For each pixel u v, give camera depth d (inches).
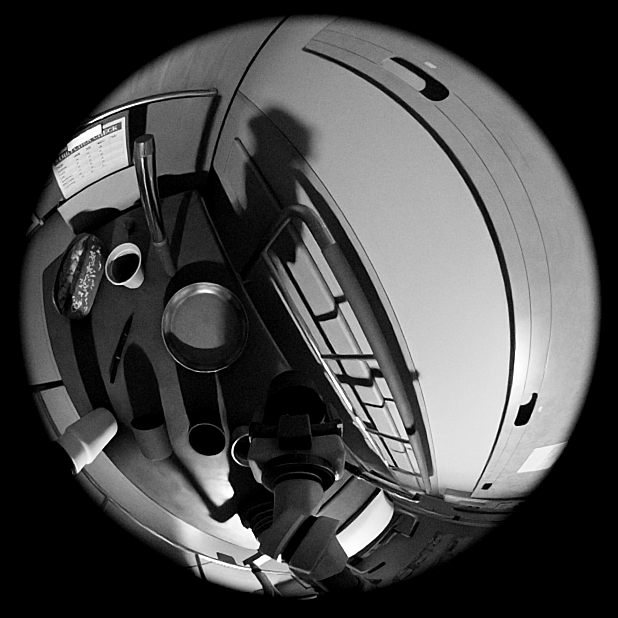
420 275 10.58
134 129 5.36
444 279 9.36
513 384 5.64
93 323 7.89
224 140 17.44
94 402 6.04
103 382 7.44
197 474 9.86
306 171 12.47
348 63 3.35
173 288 13.54
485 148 2.93
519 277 4.47
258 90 9.20
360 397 21.14
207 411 12.85
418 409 15.51
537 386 3.86
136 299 11.20
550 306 3.04
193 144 13.79
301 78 6.50
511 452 4.89
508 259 4.73
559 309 2.46
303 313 21.49
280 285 16.45
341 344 18.90
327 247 10.03
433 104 3.14
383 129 6.85
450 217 7.35
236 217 24.78
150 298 12.08
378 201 10.20
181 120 8.94
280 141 12.16
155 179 4.32
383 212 10.38
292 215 10.95
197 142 13.88
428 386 13.57
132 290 11.04
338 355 15.11
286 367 18.43
